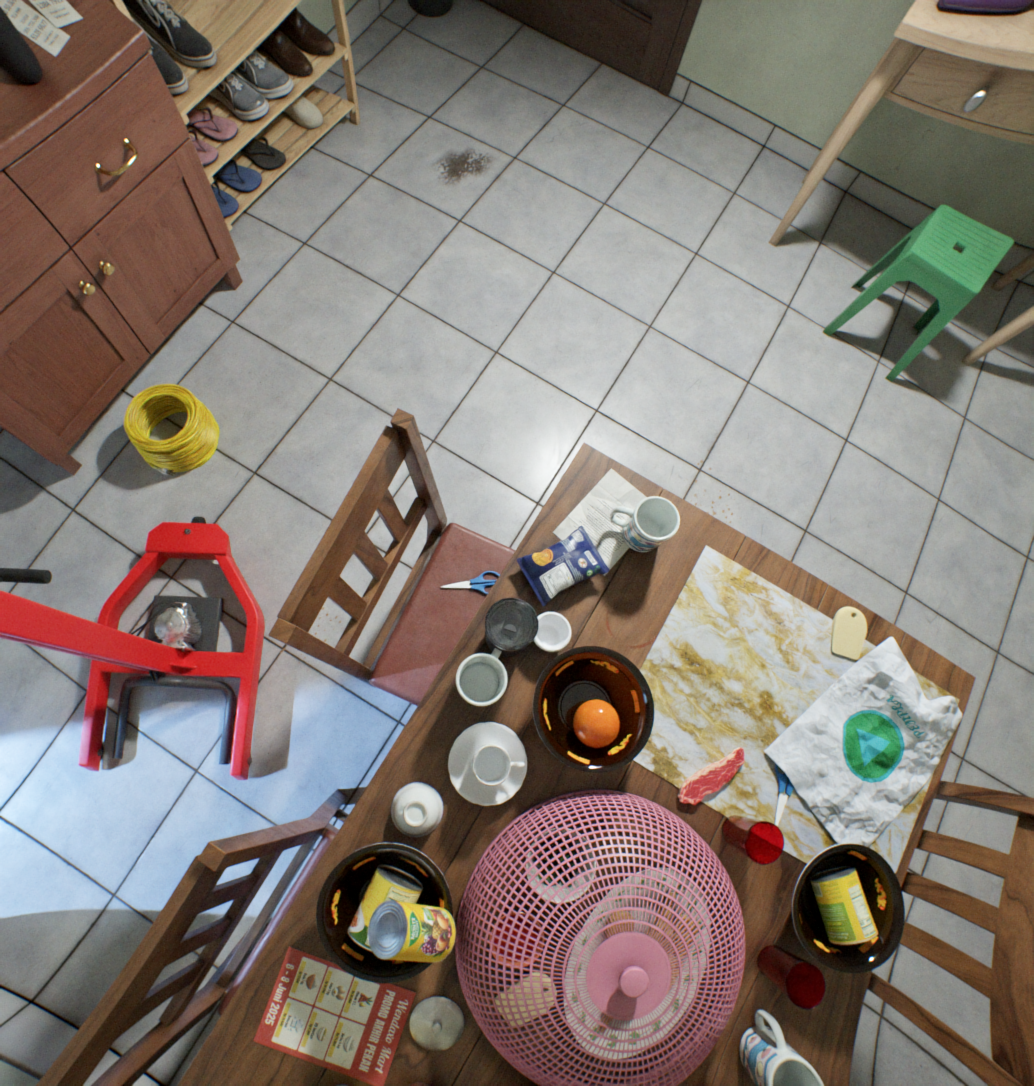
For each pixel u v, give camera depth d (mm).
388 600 1823
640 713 1000
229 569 1722
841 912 917
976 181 2206
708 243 2289
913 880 1104
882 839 1028
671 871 962
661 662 1080
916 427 2154
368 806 978
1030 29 1595
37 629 1015
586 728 969
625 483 1167
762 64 2225
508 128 2366
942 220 1843
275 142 2142
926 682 1112
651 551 1135
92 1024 754
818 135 2320
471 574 1390
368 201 2207
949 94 1683
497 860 910
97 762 1598
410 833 949
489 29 2525
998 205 2234
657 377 2109
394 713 1738
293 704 1722
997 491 2117
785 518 2009
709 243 2290
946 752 1080
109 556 1786
